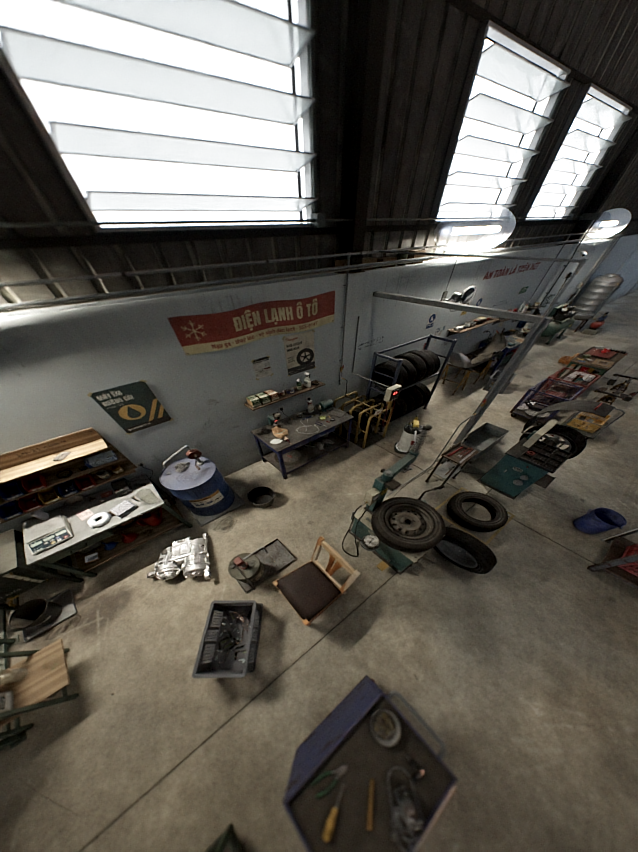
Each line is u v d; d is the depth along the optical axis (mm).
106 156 1597
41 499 2368
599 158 4329
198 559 2749
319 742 1572
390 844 1155
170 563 2729
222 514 3397
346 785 1279
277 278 2371
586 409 2912
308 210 2341
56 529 2360
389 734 1391
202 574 2774
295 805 1238
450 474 3354
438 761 1331
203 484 2832
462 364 4941
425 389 4694
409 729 1417
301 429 3582
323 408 3823
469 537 2538
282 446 3313
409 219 2895
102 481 2591
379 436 4616
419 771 1305
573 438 3137
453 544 2854
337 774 1305
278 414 3580
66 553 2377
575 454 3226
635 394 5352
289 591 2293
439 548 2869
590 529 3045
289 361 3161
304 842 1154
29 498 2414
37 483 2300
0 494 2139
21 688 1897
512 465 3257
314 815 1216
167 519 3161
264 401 3142
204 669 2114
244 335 2598
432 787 1270
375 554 2965
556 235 4821
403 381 3806
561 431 3191
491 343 5770
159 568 2684
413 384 4280
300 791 1268
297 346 3078
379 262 2880
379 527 2374
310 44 1654
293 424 3676
